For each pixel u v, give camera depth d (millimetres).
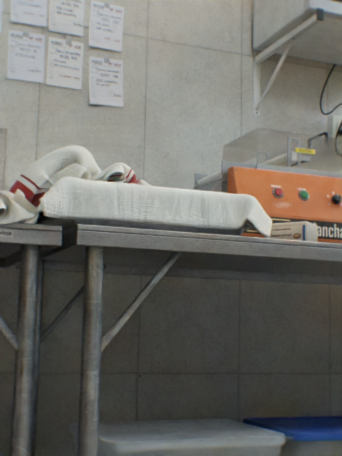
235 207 1562
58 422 2032
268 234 1551
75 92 2173
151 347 2158
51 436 2020
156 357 2159
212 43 2364
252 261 1942
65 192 1423
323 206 1885
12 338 1401
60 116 2147
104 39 2224
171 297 2201
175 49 2312
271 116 2410
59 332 2065
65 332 2071
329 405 2350
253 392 2259
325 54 2407
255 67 2407
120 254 1839
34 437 1921
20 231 1390
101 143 2182
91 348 1403
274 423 1823
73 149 1579
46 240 1406
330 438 1639
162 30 2304
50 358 2046
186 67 2318
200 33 2352
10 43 2119
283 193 1850
